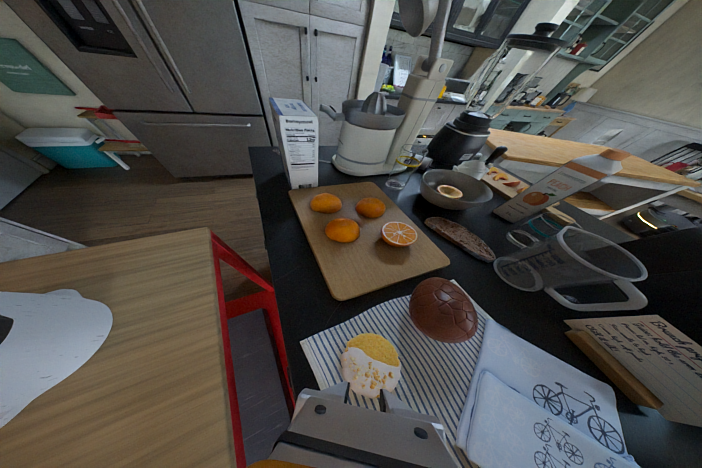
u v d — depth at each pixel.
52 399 0.193
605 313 0.337
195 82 1.111
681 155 2.441
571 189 0.378
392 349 0.244
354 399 0.211
